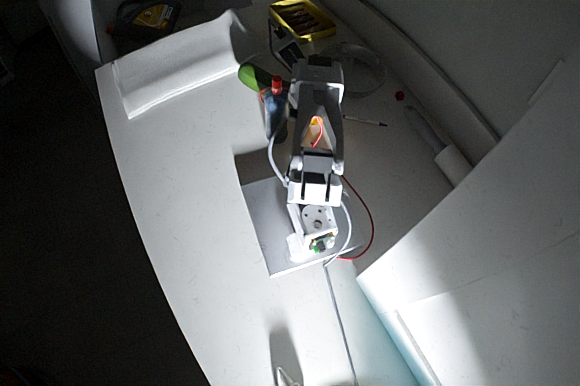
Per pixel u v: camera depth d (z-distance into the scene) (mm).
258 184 575
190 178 588
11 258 1370
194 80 663
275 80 486
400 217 573
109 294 1352
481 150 576
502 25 405
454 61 551
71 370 1180
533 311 187
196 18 1311
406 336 424
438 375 391
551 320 170
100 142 1674
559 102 112
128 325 1303
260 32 753
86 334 1264
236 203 572
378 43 706
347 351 476
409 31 617
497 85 483
